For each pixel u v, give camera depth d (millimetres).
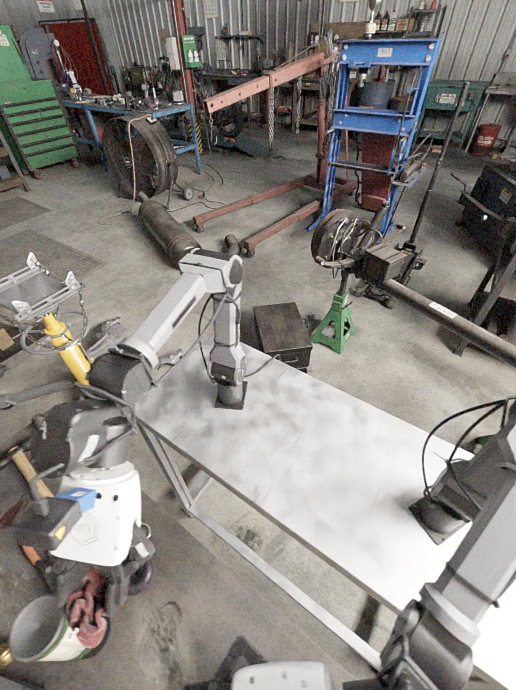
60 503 334
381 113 2675
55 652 420
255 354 980
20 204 4223
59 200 4310
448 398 1890
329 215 1742
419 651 306
